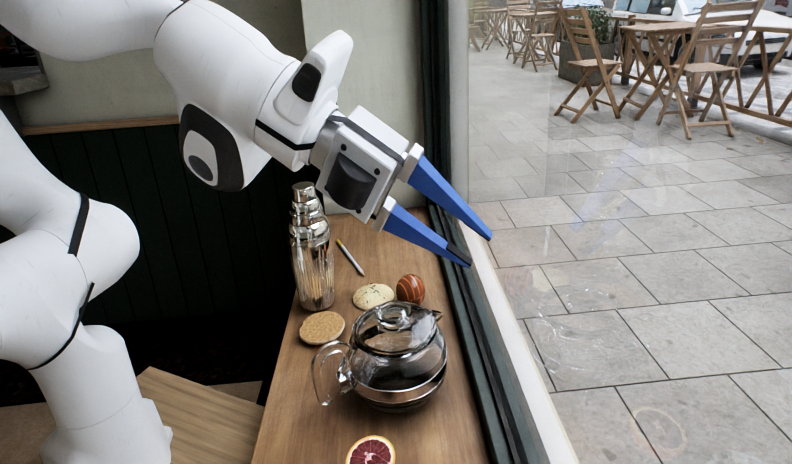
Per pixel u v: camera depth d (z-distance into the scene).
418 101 1.332
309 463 0.660
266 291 1.933
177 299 1.919
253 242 1.855
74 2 0.496
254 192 1.785
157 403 0.916
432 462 0.649
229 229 1.829
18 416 1.638
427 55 1.235
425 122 1.298
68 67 1.603
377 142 0.467
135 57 1.606
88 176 1.722
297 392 0.783
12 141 0.603
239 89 0.451
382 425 0.711
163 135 1.689
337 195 0.464
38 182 0.612
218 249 1.855
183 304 1.928
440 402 0.745
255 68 0.451
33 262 0.578
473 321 0.865
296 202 0.909
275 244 1.864
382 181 0.463
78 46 0.524
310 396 0.773
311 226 0.913
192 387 0.949
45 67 1.599
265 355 1.844
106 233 0.669
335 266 1.148
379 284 1.038
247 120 0.460
